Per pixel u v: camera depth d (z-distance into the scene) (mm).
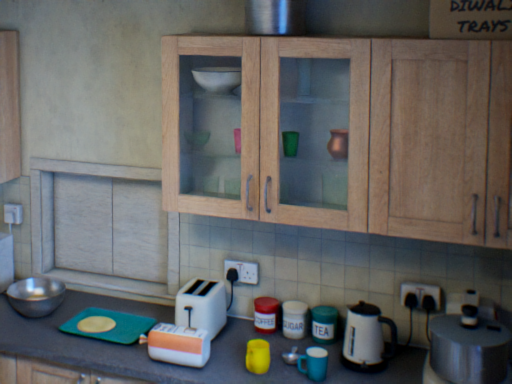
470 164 2642
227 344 3098
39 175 3713
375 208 2782
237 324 3292
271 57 2887
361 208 2802
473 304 2740
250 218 2974
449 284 3006
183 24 3363
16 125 3706
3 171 3619
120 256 3698
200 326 3078
